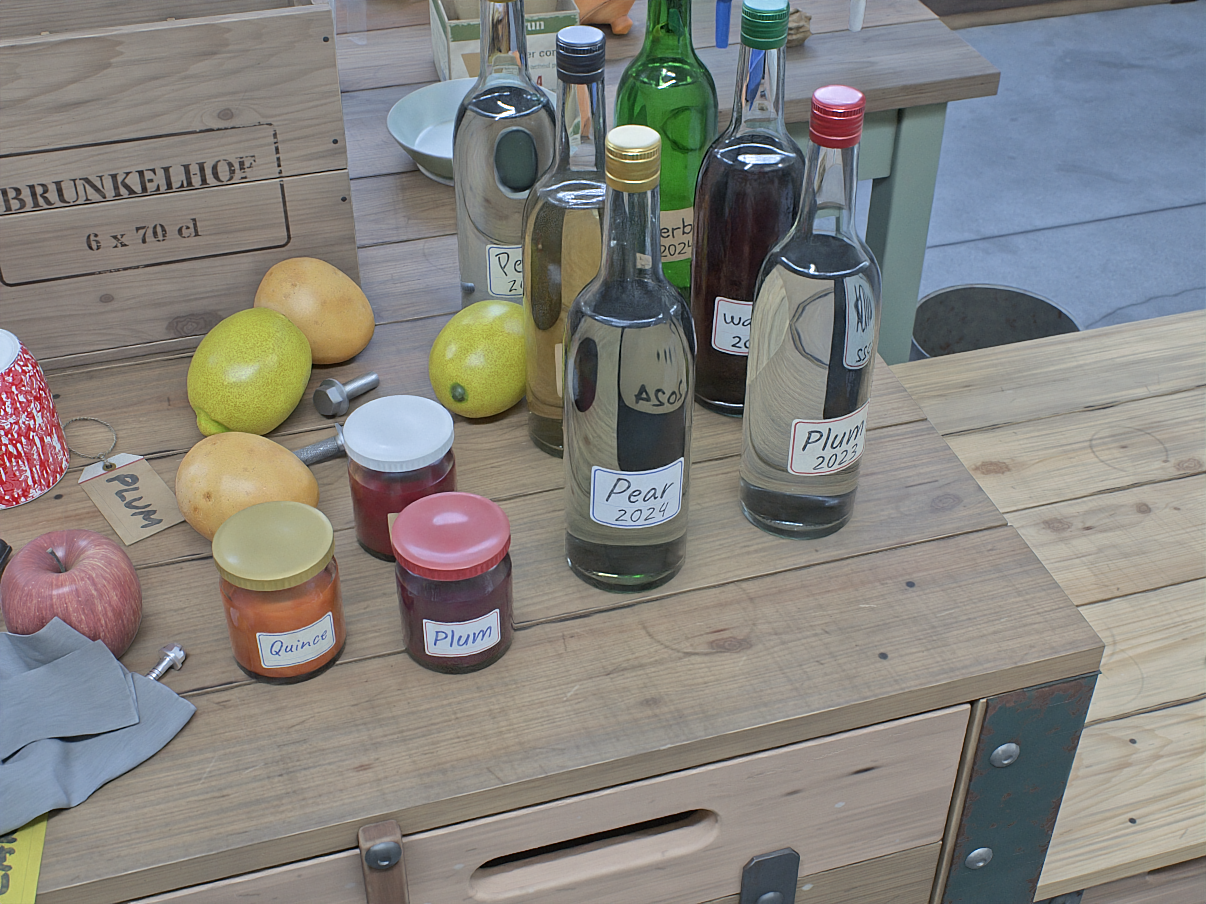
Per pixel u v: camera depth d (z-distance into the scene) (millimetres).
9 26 1148
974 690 891
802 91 1625
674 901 929
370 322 1104
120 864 778
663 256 1130
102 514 990
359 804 808
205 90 1024
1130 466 1506
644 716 857
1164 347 1668
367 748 838
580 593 934
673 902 929
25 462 981
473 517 863
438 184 1335
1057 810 989
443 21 1538
